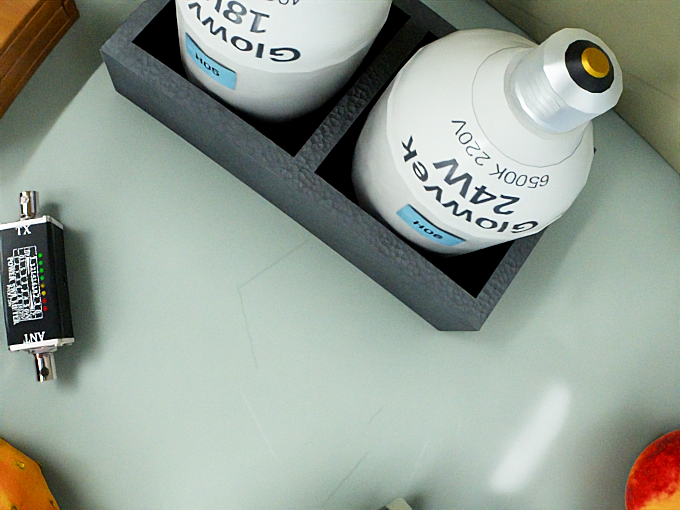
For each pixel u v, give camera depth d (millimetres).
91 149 278
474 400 323
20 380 276
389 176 226
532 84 166
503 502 329
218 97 244
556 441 334
